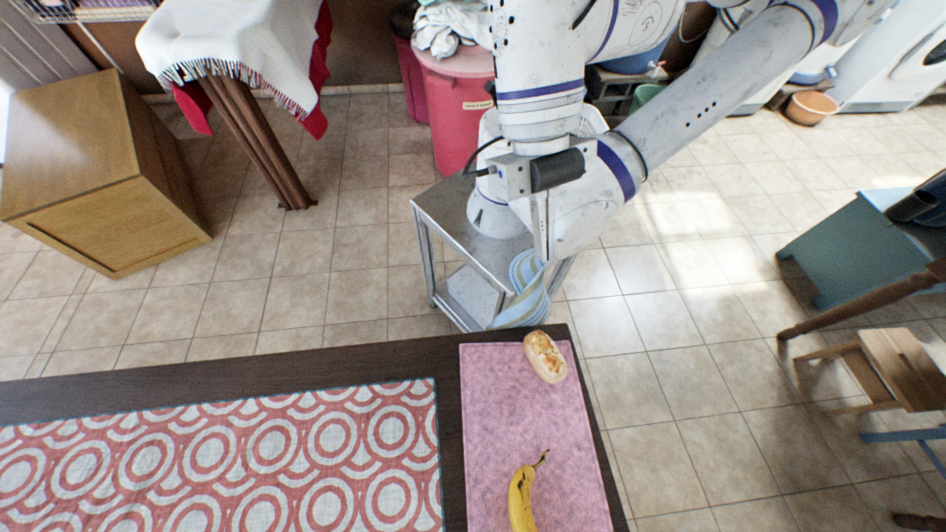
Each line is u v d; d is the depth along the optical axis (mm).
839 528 1154
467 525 517
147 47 1060
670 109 585
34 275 1614
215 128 2236
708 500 1190
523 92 341
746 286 1668
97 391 608
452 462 562
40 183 1300
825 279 1552
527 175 392
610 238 1811
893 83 2274
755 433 1310
